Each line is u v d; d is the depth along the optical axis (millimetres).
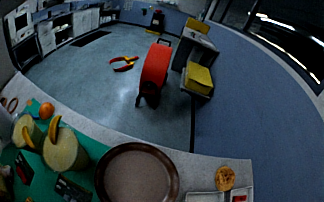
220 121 838
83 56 1778
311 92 159
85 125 263
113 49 2235
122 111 1288
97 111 1168
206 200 207
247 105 584
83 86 1324
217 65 1205
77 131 240
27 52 945
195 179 253
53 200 79
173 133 1297
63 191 115
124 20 4051
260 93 492
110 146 254
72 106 1069
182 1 3208
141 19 3986
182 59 2059
